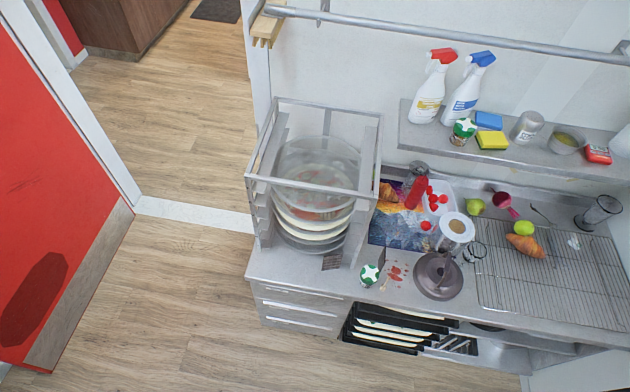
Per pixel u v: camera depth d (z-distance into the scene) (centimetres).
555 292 128.2
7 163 138.1
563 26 98.6
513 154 113.4
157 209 242.4
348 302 133.5
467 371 192.9
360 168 105.0
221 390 180.0
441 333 142.4
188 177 260.8
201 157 273.2
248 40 117.4
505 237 141.1
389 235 138.1
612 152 116.9
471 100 110.8
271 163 103.9
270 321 175.5
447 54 99.2
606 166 112.8
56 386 176.5
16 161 141.9
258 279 124.3
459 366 194.1
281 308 154.1
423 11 101.7
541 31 100.7
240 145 283.5
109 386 178.0
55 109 157.7
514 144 116.2
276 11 96.6
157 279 212.8
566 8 94.9
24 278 153.9
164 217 239.0
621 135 114.0
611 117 119.3
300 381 184.8
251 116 304.9
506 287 128.2
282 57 121.9
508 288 128.0
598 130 123.3
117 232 218.8
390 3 101.4
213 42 369.5
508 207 145.6
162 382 180.5
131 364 184.5
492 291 126.9
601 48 101.7
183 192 252.4
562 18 97.0
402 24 94.8
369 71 120.6
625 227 141.6
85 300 197.3
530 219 147.3
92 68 330.6
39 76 153.2
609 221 150.2
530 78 112.8
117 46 328.2
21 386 175.6
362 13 105.1
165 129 288.9
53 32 299.4
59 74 162.0
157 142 279.7
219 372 184.9
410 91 124.4
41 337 168.5
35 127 148.5
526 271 132.6
